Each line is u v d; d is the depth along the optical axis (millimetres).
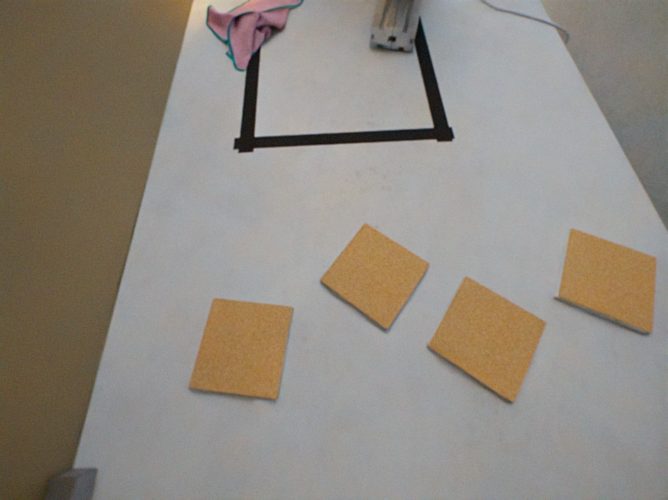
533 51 530
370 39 535
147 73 460
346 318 352
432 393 317
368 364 331
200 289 373
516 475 287
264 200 423
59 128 307
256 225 407
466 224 396
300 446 302
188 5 608
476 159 439
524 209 403
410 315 351
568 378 319
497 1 593
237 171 445
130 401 324
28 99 277
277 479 292
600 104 785
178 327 355
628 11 701
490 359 319
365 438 303
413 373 326
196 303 366
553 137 450
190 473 296
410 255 370
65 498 270
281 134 471
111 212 372
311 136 467
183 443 307
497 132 458
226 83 524
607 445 294
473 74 511
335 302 360
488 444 297
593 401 309
